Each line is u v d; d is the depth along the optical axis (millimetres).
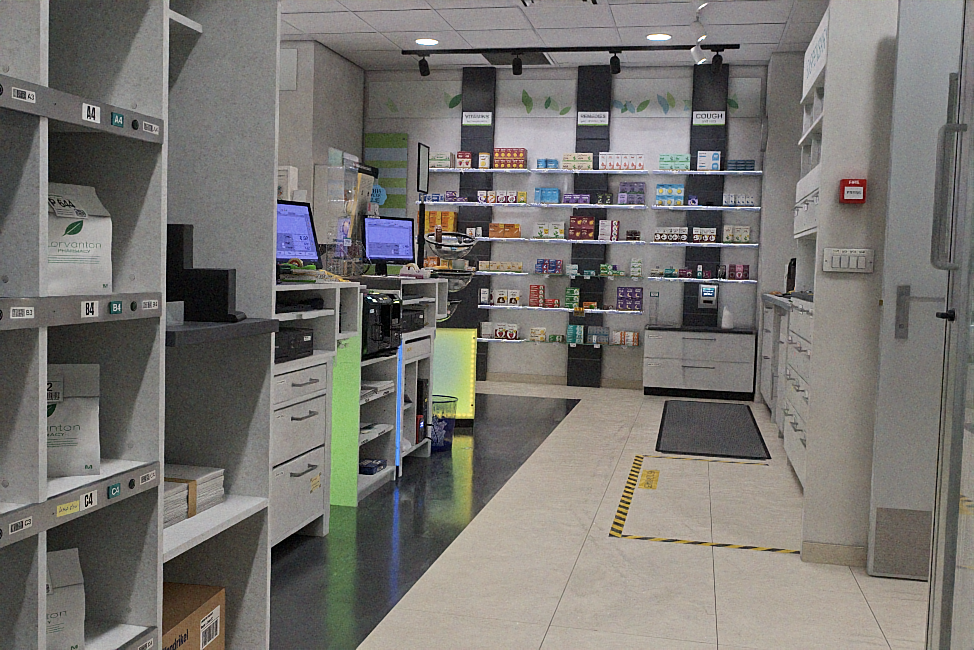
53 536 1866
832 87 3533
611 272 8460
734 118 8384
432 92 8953
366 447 4789
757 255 8401
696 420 6933
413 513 4157
